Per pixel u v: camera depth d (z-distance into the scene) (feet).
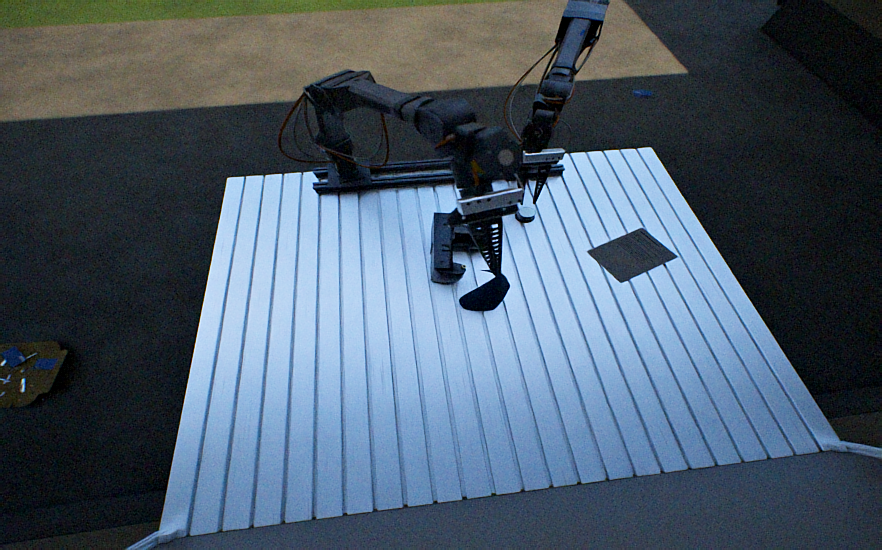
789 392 2.194
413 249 2.692
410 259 2.647
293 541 1.627
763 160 7.047
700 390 2.195
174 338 5.110
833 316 5.385
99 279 5.573
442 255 2.243
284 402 2.135
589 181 3.059
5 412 4.595
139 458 4.350
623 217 2.866
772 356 2.307
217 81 8.153
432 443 2.033
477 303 2.211
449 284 2.546
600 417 2.111
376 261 2.636
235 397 2.159
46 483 4.210
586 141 7.271
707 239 2.766
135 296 5.434
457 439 2.047
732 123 7.599
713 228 6.194
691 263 2.655
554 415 2.114
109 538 2.884
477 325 2.393
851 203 6.511
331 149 2.438
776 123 7.614
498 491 1.919
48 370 4.754
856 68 7.752
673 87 8.214
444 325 2.390
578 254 2.685
